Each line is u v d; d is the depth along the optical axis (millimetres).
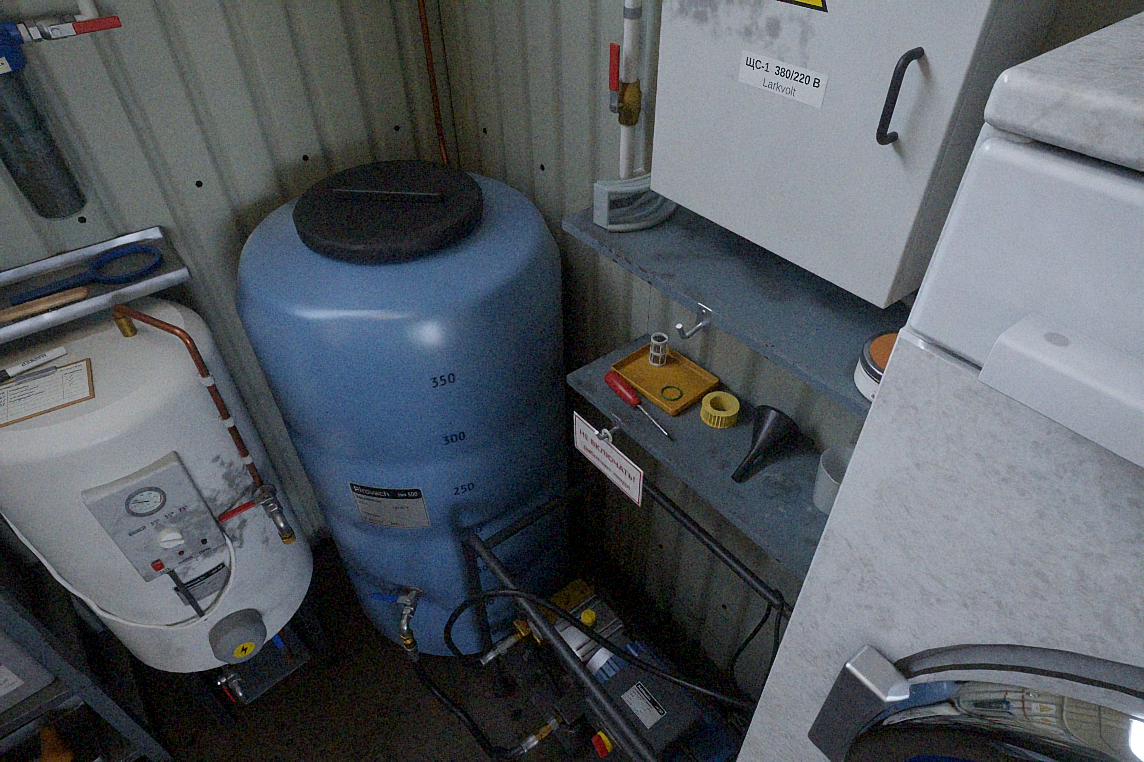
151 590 1351
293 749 1772
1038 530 328
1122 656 321
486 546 1379
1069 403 261
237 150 1465
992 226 281
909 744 402
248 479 1418
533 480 1607
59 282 1311
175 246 1489
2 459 1085
